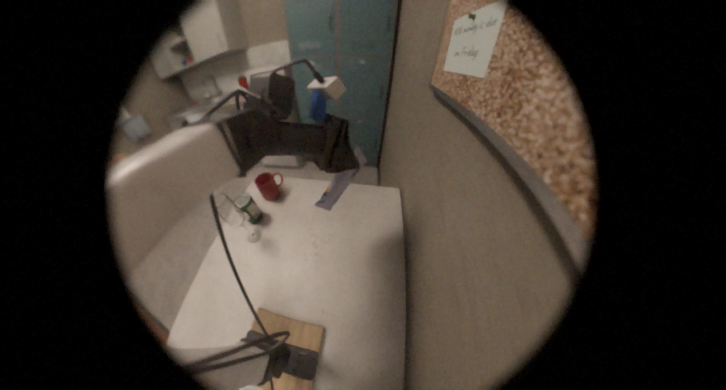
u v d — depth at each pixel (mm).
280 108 183
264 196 577
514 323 84
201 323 275
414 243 418
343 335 309
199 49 965
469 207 200
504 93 110
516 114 100
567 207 56
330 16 791
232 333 278
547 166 73
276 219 544
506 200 131
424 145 415
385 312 349
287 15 778
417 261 371
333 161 263
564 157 59
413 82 525
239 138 118
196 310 295
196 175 87
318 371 245
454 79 207
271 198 593
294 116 1474
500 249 129
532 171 88
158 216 61
